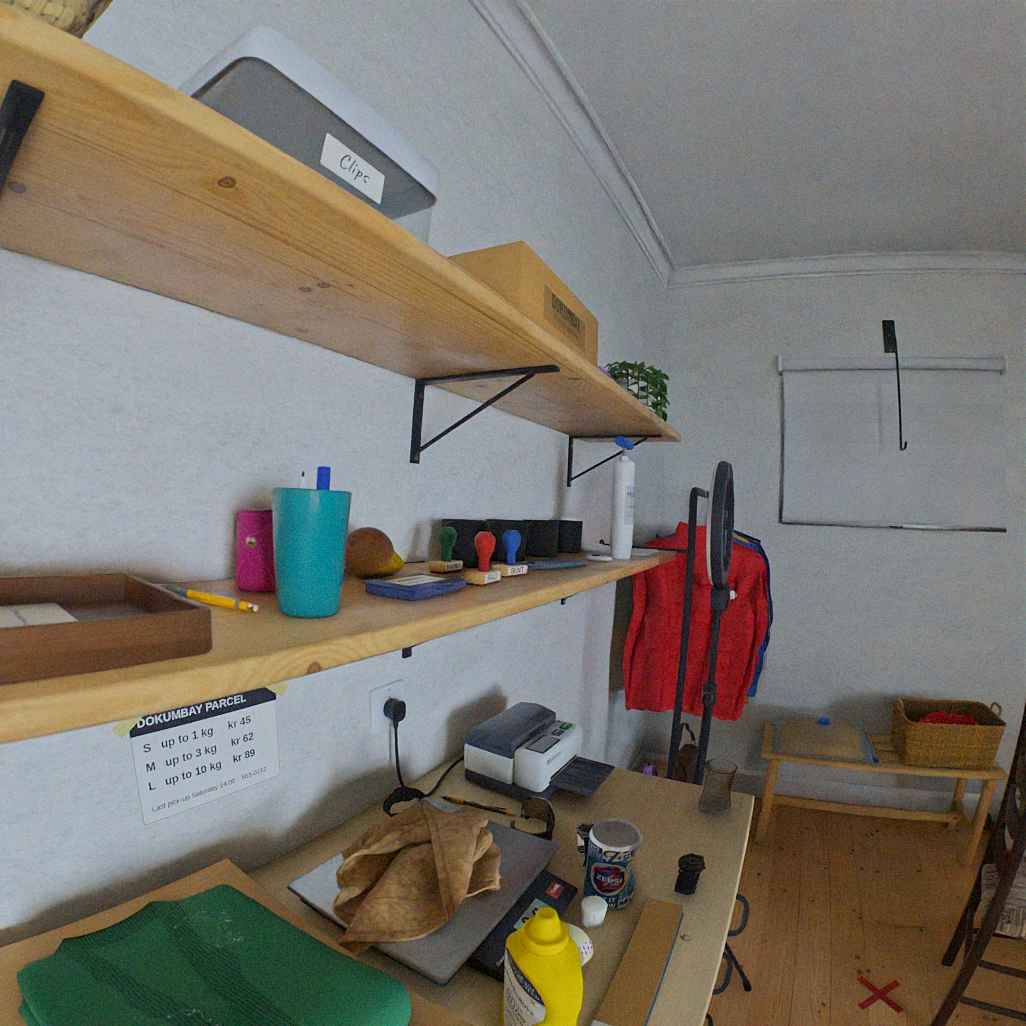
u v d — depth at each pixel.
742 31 0.993
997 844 0.854
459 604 0.532
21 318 0.345
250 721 0.586
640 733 2.414
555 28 1.069
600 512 1.727
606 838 0.573
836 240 1.955
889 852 1.573
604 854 0.555
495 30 1.021
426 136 0.853
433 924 0.467
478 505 1.066
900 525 1.953
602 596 1.777
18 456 0.355
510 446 1.177
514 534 0.776
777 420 2.284
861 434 2.068
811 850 1.690
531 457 1.270
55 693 0.186
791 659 2.184
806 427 2.193
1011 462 1.735
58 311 0.377
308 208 0.334
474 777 0.879
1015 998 0.684
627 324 1.975
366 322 0.587
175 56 0.423
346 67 0.660
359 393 0.761
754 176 1.627
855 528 2.084
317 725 0.688
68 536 0.401
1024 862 0.859
